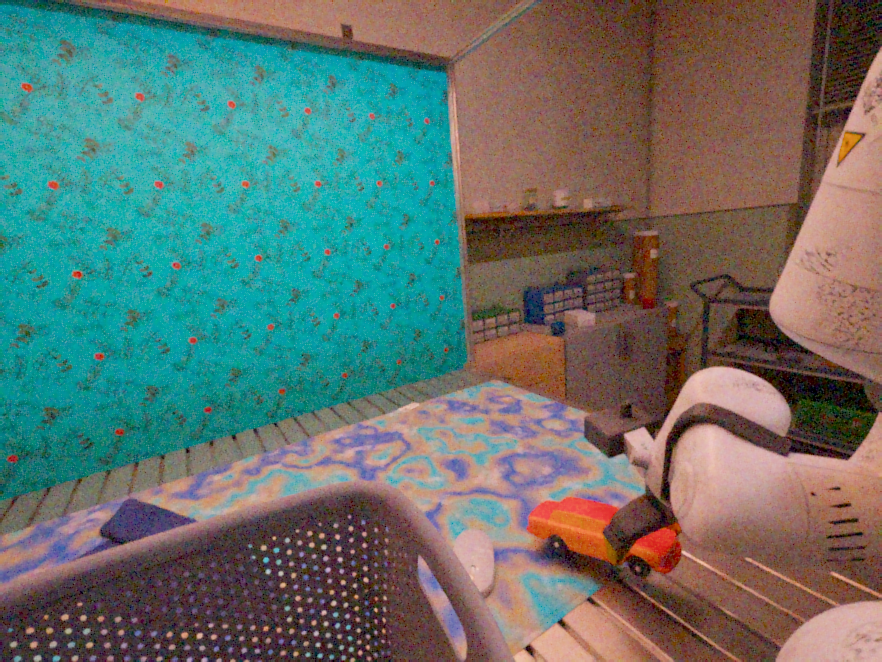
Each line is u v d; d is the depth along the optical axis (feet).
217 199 3.225
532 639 1.509
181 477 2.885
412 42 5.964
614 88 8.552
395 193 4.008
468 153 6.748
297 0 5.065
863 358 0.657
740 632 1.470
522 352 6.073
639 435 1.513
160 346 3.155
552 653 1.456
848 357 0.672
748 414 1.024
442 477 2.595
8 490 2.803
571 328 7.159
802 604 1.554
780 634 1.451
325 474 2.751
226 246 3.301
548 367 6.436
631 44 8.673
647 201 9.723
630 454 1.508
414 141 4.041
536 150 7.568
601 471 2.507
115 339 3.002
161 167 3.011
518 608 1.639
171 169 3.044
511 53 6.972
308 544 1.251
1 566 2.145
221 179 3.221
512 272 7.624
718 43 8.051
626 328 7.487
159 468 3.048
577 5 7.673
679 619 1.541
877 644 0.429
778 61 7.372
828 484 0.865
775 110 7.531
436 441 3.069
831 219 0.663
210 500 2.570
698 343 9.405
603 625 1.541
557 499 2.283
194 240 3.180
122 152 2.884
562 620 1.584
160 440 3.237
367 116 3.763
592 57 8.072
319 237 3.679
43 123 2.657
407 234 4.135
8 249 2.649
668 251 9.577
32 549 2.257
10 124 2.580
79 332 2.890
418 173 4.110
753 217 8.106
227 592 1.174
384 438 3.191
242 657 1.194
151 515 2.378
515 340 6.687
